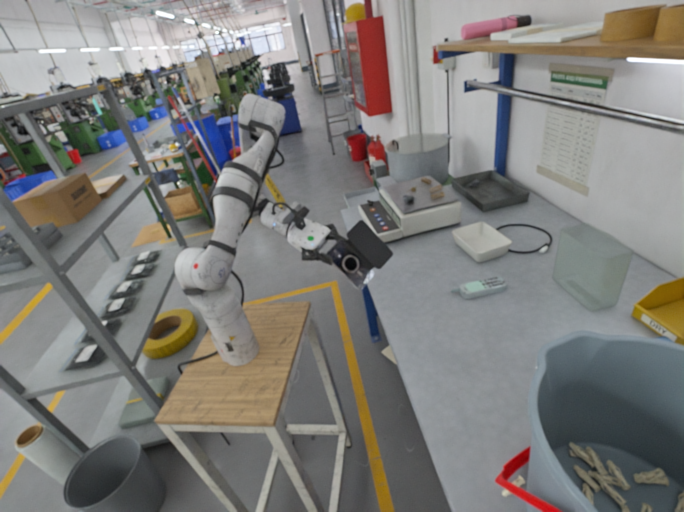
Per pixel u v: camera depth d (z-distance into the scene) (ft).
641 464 1.939
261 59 88.650
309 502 3.184
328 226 3.577
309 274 8.743
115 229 13.631
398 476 4.525
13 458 5.721
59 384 4.305
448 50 4.188
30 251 3.364
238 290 8.690
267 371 2.886
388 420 5.189
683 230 2.947
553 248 3.720
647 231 3.284
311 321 3.589
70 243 4.103
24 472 5.473
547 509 1.343
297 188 13.931
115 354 4.173
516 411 2.329
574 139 3.897
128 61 57.773
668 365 1.629
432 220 4.314
